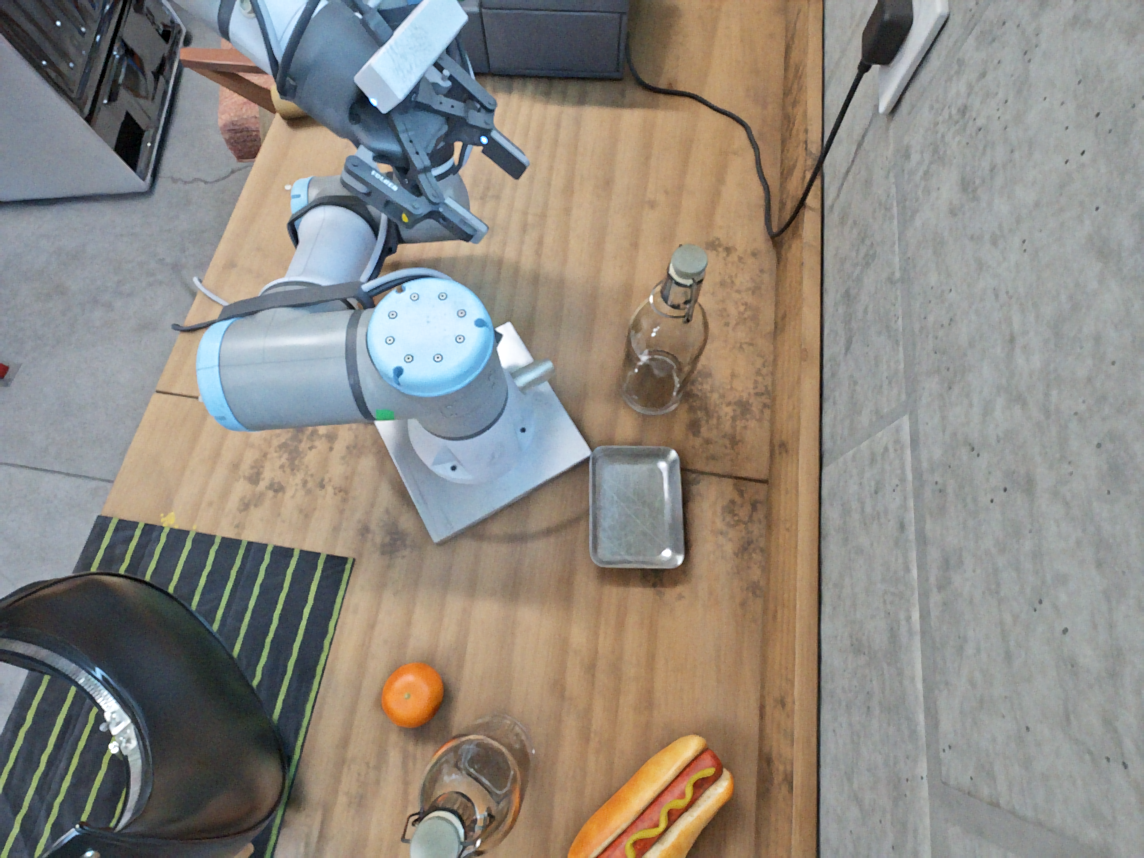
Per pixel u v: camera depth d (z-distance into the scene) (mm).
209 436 626
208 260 1805
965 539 301
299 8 373
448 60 444
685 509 581
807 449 506
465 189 608
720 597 551
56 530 1517
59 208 1898
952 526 313
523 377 561
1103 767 207
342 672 538
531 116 773
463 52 523
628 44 768
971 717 278
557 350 649
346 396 424
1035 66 298
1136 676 200
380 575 568
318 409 430
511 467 577
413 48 355
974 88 351
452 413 449
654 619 546
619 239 699
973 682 280
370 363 416
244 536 586
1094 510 226
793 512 499
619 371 637
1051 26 290
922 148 406
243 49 388
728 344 644
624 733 513
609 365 640
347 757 514
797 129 669
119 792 509
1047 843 227
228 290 692
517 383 559
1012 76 316
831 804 403
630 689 525
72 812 504
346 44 378
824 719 433
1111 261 234
